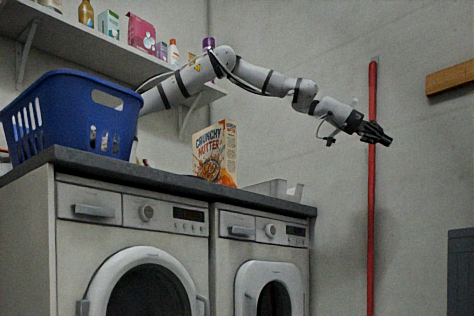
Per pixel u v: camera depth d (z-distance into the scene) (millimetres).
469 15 1489
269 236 1748
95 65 1883
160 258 1364
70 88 1189
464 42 1502
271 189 1826
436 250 1586
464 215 1518
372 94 1709
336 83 1849
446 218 1559
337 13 1836
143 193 1369
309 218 1962
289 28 2009
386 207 1712
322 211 1914
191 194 1504
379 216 1733
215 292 1578
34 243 1216
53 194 1156
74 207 1214
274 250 1792
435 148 1578
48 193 1147
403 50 1648
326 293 1912
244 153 2224
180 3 2248
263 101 2128
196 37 2326
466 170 1509
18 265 1303
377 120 1727
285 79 1530
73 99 1197
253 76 1562
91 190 1248
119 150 1313
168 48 1996
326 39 1876
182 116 2271
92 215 1251
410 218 1648
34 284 1224
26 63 1727
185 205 1487
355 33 1782
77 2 1867
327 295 1909
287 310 1834
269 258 1771
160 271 1394
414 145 1630
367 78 1752
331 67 1863
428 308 1611
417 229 1631
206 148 1803
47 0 1599
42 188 1169
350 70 1802
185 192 1476
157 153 2167
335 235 1873
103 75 1957
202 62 1538
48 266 1156
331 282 1893
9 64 1683
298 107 1565
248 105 2196
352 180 1810
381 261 1732
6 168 1683
